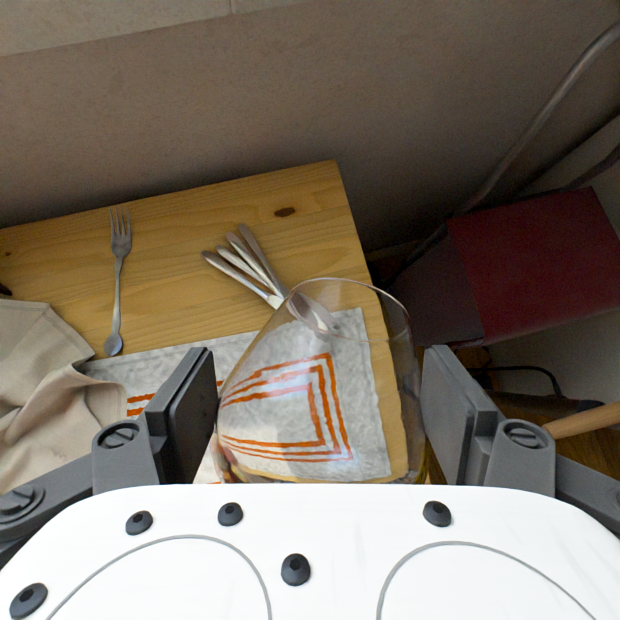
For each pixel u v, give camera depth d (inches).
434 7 13.83
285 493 2.44
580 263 24.09
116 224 19.08
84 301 18.25
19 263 18.50
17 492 3.00
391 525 2.16
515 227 24.57
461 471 3.85
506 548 2.01
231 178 21.83
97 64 12.67
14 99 13.17
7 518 2.82
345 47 14.60
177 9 9.83
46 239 18.79
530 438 3.36
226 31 12.68
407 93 18.30
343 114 18.64
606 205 26.85
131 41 12.18
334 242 19.31
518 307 23.47
